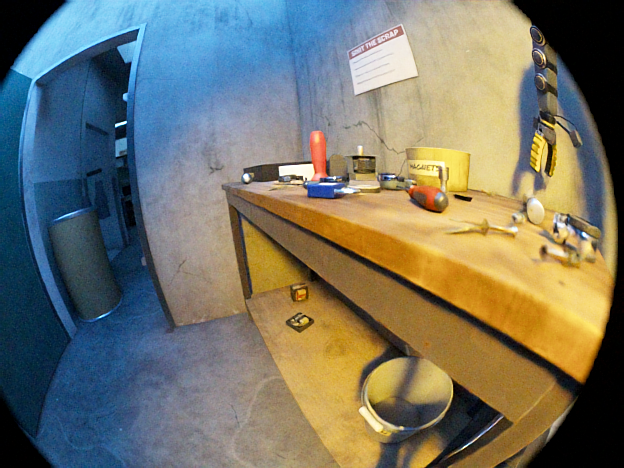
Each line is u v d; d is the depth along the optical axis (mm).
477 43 204
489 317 72
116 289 1523
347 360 796
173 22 699
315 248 278
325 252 255
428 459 278
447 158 341
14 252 474
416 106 521
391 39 458
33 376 322
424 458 289
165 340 1154
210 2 715
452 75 348
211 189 1175
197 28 790
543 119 119
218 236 1263
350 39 629
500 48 147
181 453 461
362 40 578
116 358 916
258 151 1216
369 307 193
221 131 1101
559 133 113
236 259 1264
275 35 991
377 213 198
